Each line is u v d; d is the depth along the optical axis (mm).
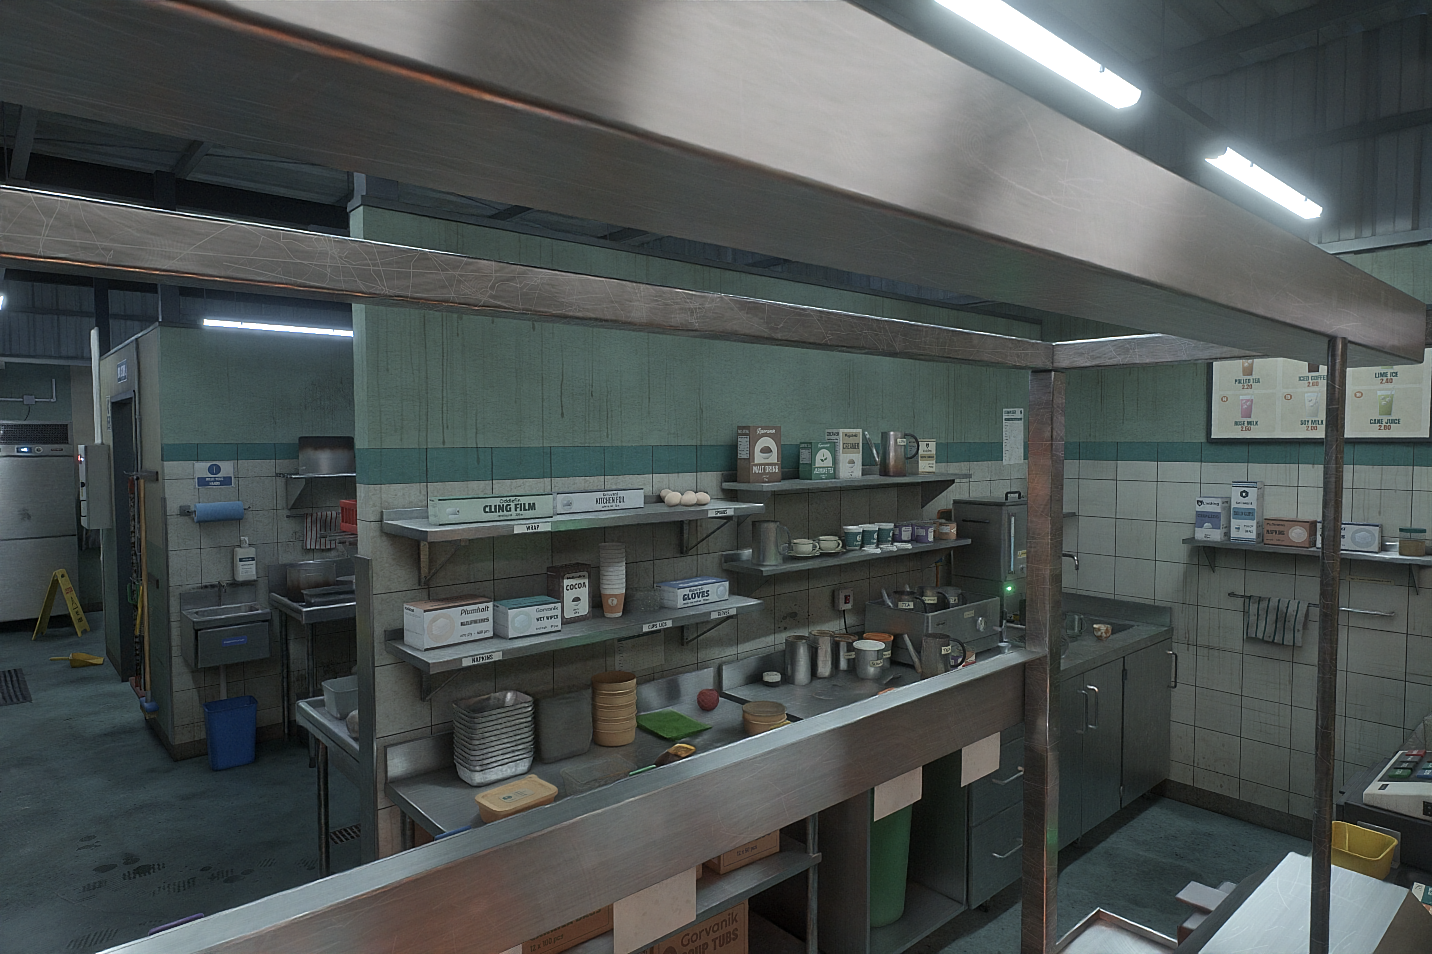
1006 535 3834
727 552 3166
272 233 407
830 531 3554
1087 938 1096
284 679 5045
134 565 5193
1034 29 1927
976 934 3097
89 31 121
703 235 242
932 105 229
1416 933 631
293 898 444
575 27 155
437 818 2099
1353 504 3646
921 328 760
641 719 2791
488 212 6436
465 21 141
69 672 6611
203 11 117
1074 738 3521
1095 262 296
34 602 8013
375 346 2281
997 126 251
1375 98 3596
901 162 221
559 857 561
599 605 2772
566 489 2692
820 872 2798
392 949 488
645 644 2923
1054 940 971
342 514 2811
